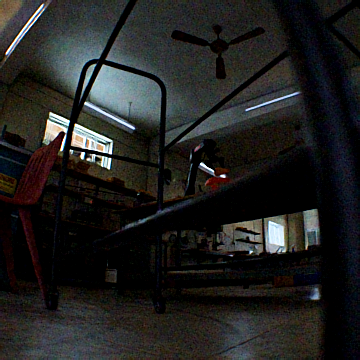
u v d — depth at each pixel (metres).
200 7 3.034
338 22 2.974
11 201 1.032
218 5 2.992
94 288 3.331
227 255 6.640
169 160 6.634
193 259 6.548
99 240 0.405
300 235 7.260
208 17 3.183
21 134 3.873
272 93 4.582
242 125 4.980
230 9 3.040
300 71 0.122
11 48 3.180
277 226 11.695
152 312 1.238
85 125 4.907
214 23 3.274
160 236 1.346
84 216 4.379
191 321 0.972
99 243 0.401
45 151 1.418
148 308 1.413
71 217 4.172
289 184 0.130
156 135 6.107
